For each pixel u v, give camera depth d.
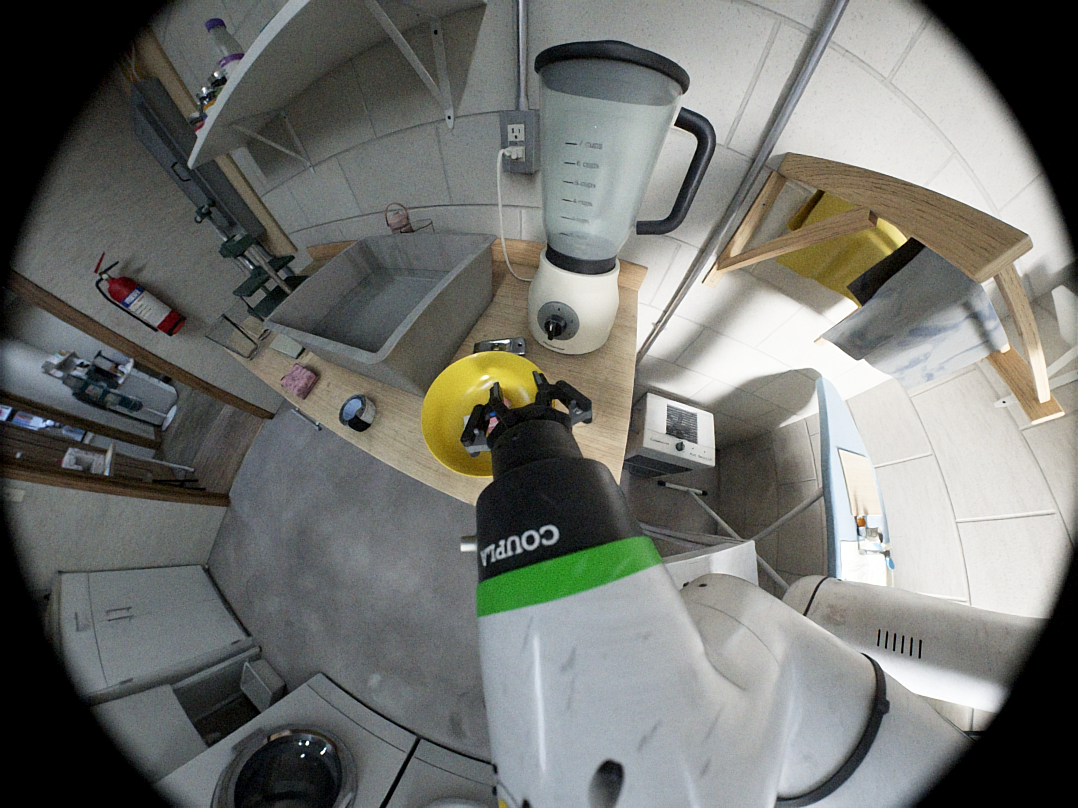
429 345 0.291
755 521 0.727
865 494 0.227
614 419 0.335
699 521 0.977
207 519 0.594
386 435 0.307
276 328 0.227
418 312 0.229
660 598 0.055
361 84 0.153
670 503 1.032
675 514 1.003
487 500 0.105
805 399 0.554
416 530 0.926
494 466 0.144
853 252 0.152
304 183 0.348
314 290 0.315
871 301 0.106
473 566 0.870
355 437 0.301
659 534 0.678
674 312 0.510
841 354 0.351
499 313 0.439
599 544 0.073
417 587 0.791
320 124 0.207
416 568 0.836
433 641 0.668
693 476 1.100
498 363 0.318
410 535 0.911
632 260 0.452
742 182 0.215
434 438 0.258
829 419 0.328
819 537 0.410
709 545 0.436
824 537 0.392
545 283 0.290
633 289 0.503
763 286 0.354
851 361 0.344
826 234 0.118
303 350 0.390
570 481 0.098
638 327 0.632
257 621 0.478
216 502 0.674
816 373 0.448
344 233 0.539
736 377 0.637
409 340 0.243
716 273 0.381
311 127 0.206
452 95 0.200
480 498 0.112
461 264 0.280
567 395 0.216
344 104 0.181
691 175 0.133
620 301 0.477
